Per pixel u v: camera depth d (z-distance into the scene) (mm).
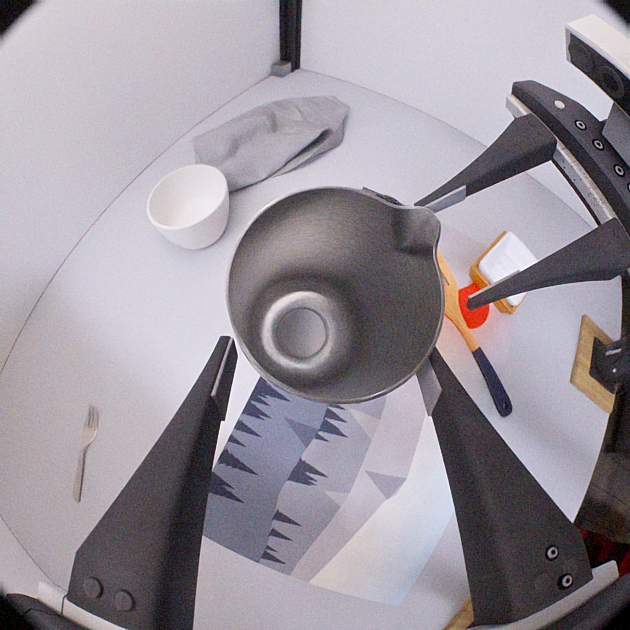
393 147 539
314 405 374
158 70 360
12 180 241
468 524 50
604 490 984
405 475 349
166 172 492
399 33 437
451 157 545
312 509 330
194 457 59
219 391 78
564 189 519
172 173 389
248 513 323
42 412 333
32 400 337
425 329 82
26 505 269
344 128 550
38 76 179
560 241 500
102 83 286
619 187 78
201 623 250
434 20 370
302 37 545
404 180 508
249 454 349
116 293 408
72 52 199
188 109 491
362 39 491
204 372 80
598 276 92
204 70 447
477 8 297
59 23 142
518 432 372
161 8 258
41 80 188
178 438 61
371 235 100
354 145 532
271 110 553
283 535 315
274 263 133
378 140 543
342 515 329
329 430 365
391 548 313
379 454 357
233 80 535
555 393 394
